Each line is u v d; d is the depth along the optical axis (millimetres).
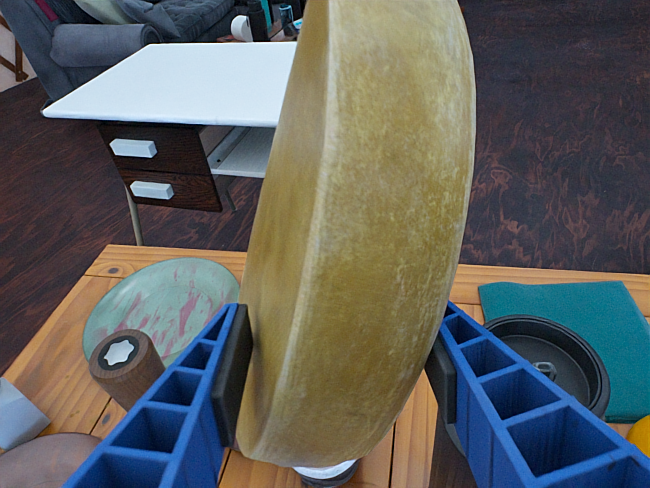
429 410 455
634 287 543
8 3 2465
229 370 81
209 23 3248
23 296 1750
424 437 435
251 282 123
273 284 90
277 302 84
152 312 589
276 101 1042
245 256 662
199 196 1244
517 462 53
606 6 3617
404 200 68
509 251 1653
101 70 2696
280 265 86
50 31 2570
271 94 1076
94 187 2318
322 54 75
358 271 68
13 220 2166
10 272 1870
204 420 70
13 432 453
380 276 69
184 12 3212
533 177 1979
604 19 3393
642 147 2065
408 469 415
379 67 70
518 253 1641
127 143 1162
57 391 519
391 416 86
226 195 1935
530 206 1833
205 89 1146
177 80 1217
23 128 3002
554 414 61
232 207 2004
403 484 405
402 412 457
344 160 67
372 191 67
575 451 61
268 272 96
